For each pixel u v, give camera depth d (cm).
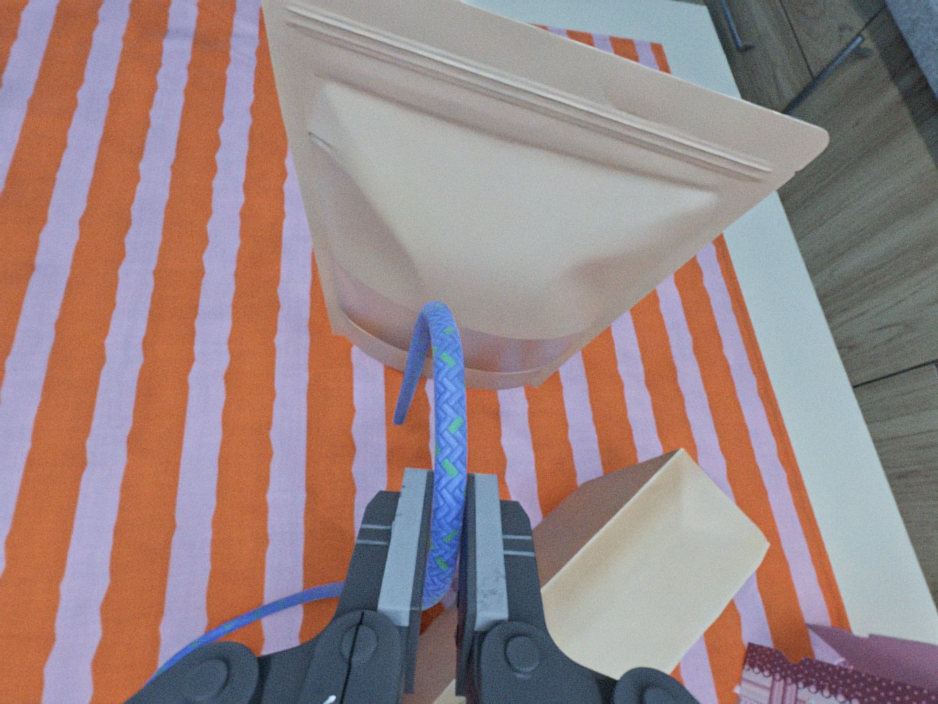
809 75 83.8
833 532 44.7
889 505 47.0
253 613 31.8
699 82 65.0
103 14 48.7
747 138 17.0
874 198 72.6
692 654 38.1
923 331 65.9
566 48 15.4
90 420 35.3
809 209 83.4
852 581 43.3
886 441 70.4
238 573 33.8
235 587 33.4
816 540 43.9
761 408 47.9
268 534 35.0
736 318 51.4
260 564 34.2
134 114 45.3
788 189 87.7
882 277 71.3
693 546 26.1
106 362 36.9
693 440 45.0
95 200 41.4
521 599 8.3
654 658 23.1
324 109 19.5
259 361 39.4
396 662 6.6
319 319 41.7
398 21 15.6
